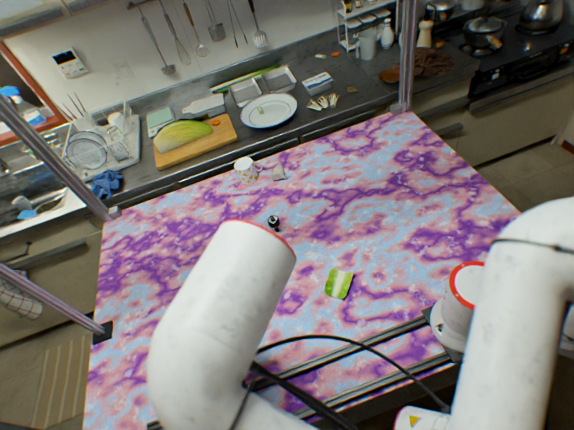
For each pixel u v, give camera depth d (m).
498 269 0.360
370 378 0.847
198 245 1.245
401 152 1.334
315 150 1.450
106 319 1.122
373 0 1.755
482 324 0.356
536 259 0.337
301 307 1.006
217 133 1.592
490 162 2.260
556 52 1.700
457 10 1.964
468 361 0.357
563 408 1.370
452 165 1.237
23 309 1.665
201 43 1.694
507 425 0.313
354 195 1.243
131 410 0.918
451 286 0.713
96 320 1.128
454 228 1.069
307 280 1.060
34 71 1.637
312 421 0.814
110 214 1.412
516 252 0.351
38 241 1.576
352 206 1.212
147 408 0.913
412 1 1.154
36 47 1.573
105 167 1.645
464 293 0.698
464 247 1.021
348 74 1.733
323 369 0.884
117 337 1.070
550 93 1.893
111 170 1.588
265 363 0.924
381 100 1.550
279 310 1.015
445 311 0.778
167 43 1.720
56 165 1.195
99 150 1.579
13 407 1.858
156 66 1.780
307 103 1.641
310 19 1.842
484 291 0.369
